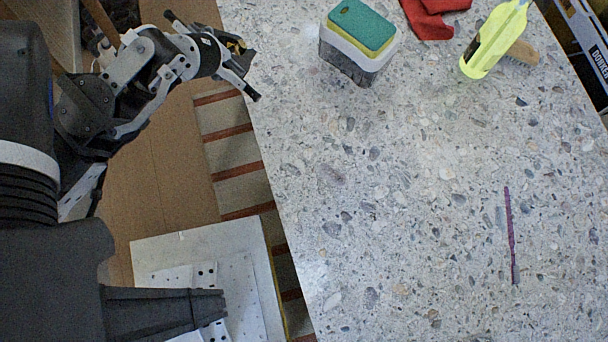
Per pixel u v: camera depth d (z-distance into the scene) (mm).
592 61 956
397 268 657
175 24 501
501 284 649
